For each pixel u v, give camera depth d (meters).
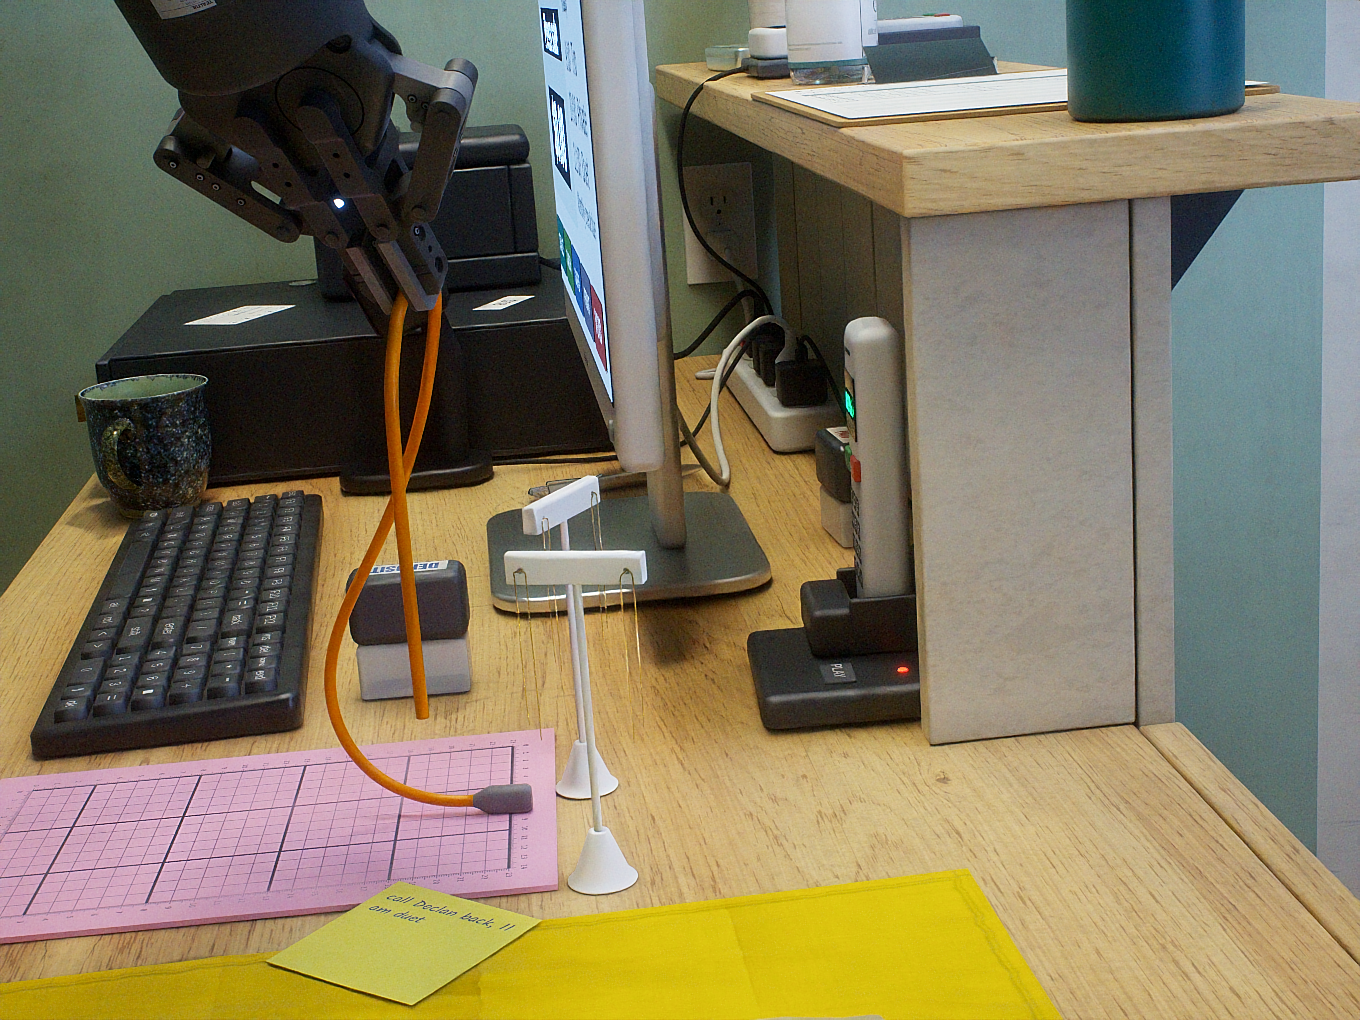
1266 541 2.103
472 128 1.794
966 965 0.734
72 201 1.879
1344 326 2.054
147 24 0.650
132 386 1.520
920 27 1.496
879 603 1.007
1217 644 2.126
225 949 0.790
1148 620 0.940
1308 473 2.090
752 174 1.946
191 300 1.795
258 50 0.653
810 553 1.270
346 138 0.699
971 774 0.908
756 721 0.991
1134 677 0.946
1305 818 2.190
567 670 1.085
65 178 1.873
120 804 0.936
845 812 0.876
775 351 1.607
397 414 0.754
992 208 0.867
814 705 0.966
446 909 0.804
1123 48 0.890
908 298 0.893
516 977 0.749
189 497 1.483
